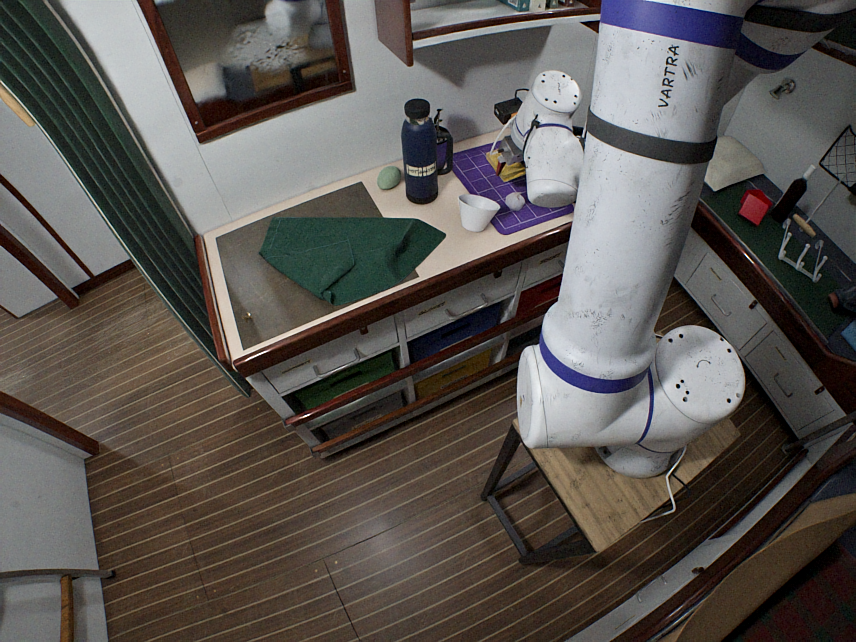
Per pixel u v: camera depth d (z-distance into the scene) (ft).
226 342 3.216
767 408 5.727
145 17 2.178
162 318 6.791
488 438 5.712
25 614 3.502
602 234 1.422
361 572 4.836
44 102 2.034
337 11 2.779
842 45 4.264
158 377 6.215
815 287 4.919
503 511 5.207
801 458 4.885
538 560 3.886
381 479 5.449
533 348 2.131
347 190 4.045
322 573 4.820
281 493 5.343
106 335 6.630
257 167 3.592
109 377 6.207
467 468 5.508
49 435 4.702
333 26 2.863
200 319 4.274
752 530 3.670
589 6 3.192
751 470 5.255
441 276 3.356
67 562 4.200
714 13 0.878
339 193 4.026
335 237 3.714
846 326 4.588
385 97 3.638
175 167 3.184
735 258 5.412
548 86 2.515
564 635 4.361
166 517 5.102
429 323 3.947
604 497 2.507
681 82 1.013
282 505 5.260
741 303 5.603
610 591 4.604
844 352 4.383
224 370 5.097
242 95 2.991
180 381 6.182
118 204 2.880
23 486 4.074
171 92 2.702
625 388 1.775
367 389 4.236
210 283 3.430
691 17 0.895
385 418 5.082
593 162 1.343
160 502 5.207
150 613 4.409
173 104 2.781
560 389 1.885
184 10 2.287
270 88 3.060
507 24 2.904
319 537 5.056
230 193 3.654
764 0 0.929
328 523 5.151
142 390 6.096
